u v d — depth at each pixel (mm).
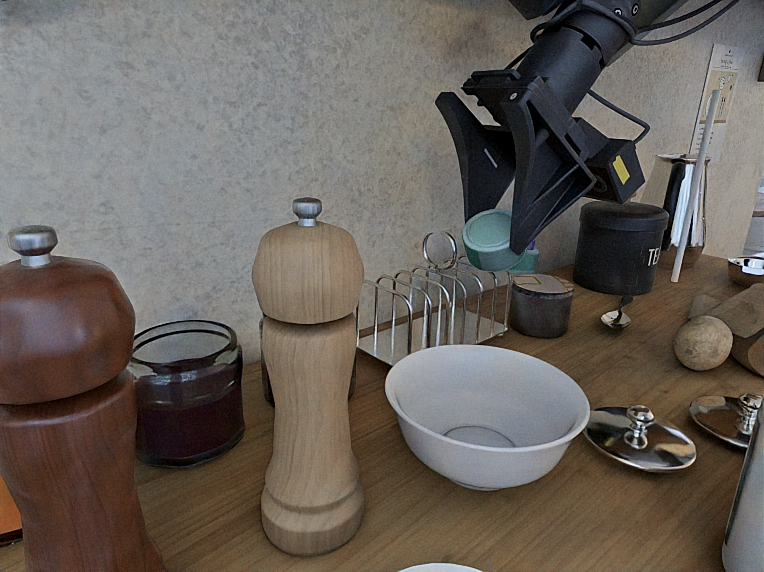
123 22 363
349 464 277
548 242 778
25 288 165
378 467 337
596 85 750
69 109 356
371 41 492
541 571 267
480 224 439
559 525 296
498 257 422
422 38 529
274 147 456
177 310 439
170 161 404
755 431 247
